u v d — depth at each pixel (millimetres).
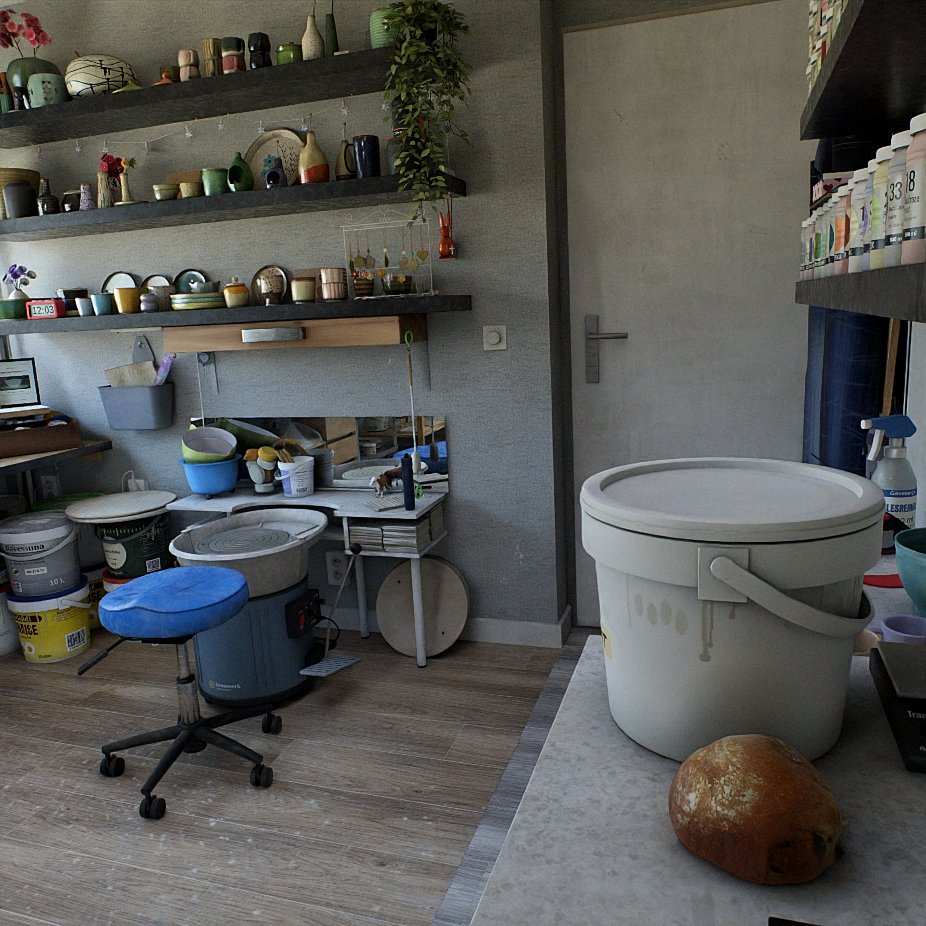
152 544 2983
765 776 470
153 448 3186
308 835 1856
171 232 2952
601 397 2741
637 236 2594
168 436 3150
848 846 490
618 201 2589
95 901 1672
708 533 521
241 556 2292
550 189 2566
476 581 2855
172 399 3076
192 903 1654
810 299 1557
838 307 1156
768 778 469
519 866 489
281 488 3004
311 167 2463
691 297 2580
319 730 2325
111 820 1947
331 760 2165
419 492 2853
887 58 1203
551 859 494
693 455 2684
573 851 500
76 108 2670
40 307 2910
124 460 3245
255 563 2326
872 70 1267
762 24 2355
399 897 1644
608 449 2772
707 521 522
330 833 1859
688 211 2529
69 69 2669
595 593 2898
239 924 1590
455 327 2681
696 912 445
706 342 2595
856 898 448
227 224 2871
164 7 2771
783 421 2571
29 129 2818
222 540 2519
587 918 445
